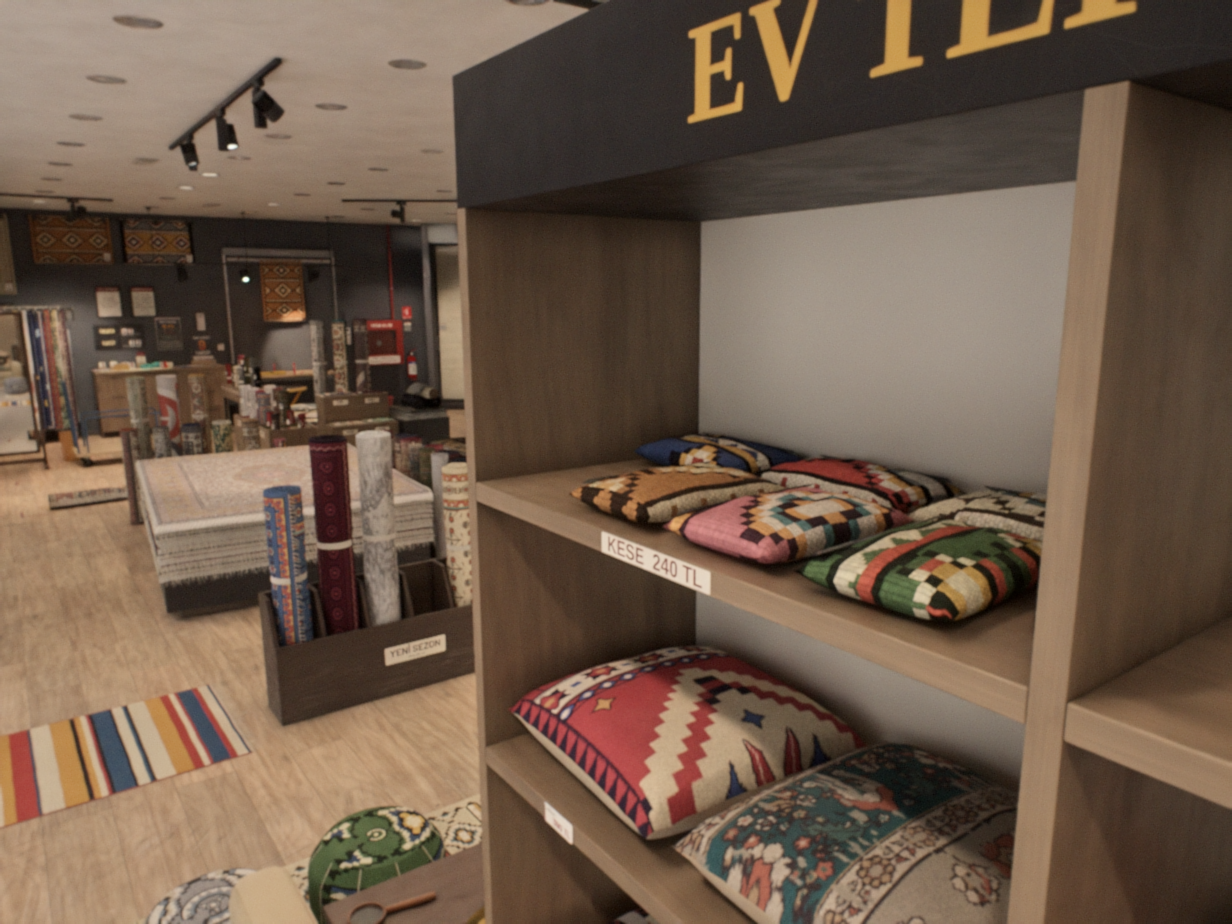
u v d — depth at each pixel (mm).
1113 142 434
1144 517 512
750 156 651
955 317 920
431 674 4178
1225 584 605
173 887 2757
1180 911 655
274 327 13124
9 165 7555
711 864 821
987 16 478
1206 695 496
